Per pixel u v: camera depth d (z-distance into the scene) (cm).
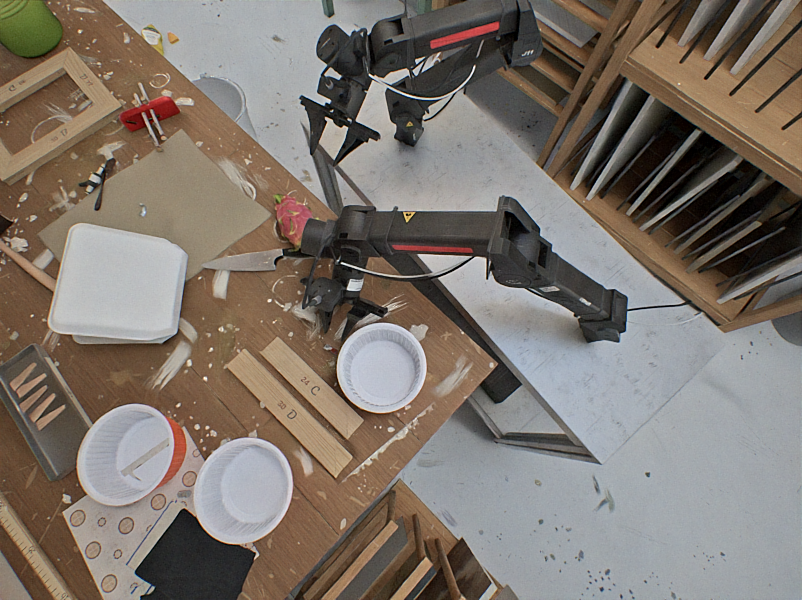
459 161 97.2
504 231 57.4
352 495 74.7
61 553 71.8
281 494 74.6
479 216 56.5
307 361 81.8
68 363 81.4
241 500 74.0
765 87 119.5
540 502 154.8
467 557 130.7
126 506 73.7
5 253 86.7
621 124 163.0
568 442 89.4
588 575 147.9
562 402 81.2
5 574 70.2
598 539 151.3
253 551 71.1
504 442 144.6
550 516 153.4
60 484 75.0
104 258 74.1
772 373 169.3
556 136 171.0
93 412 78.7
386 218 61.9
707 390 167.1
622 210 180.7
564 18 146.3
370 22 223.5
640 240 176.6
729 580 147.7
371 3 227.5
